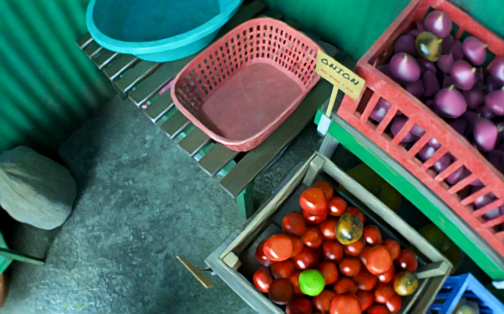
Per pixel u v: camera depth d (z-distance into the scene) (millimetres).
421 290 708
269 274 668
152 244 1189
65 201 1162
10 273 1124
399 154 554
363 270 640
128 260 1163
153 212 1244
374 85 481
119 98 1486
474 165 410
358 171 1119
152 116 915
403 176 576
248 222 816
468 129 465
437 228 1013
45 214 1074
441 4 566
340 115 614
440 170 513
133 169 1325
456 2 572
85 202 1268
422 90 519
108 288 1114
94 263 1157
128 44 819
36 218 1075
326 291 624
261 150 856
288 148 1339
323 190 713
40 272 1133
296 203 797
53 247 1183
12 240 1192
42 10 886
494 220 441
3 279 1003
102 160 1349
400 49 564
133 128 1410
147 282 1126
